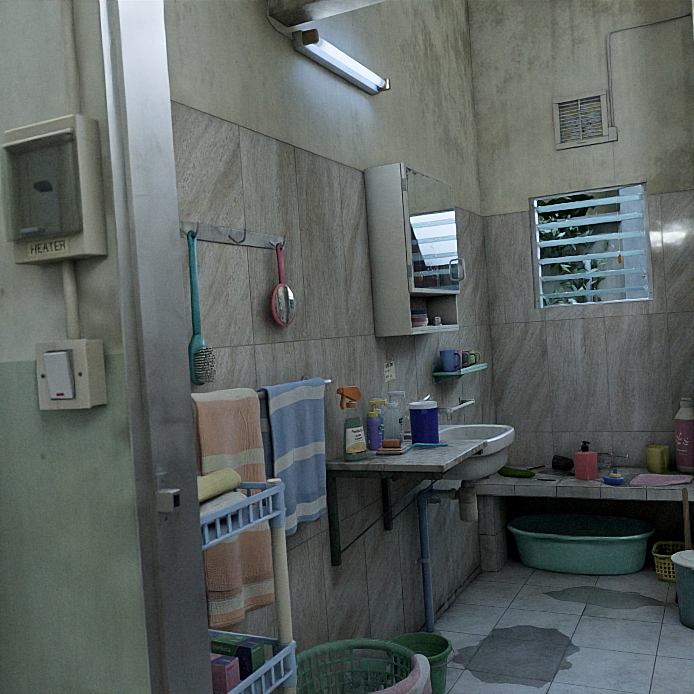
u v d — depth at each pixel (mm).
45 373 969
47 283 1007
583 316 4019
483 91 4204
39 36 992
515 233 4154
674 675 2608
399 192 2749
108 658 992
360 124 2831
